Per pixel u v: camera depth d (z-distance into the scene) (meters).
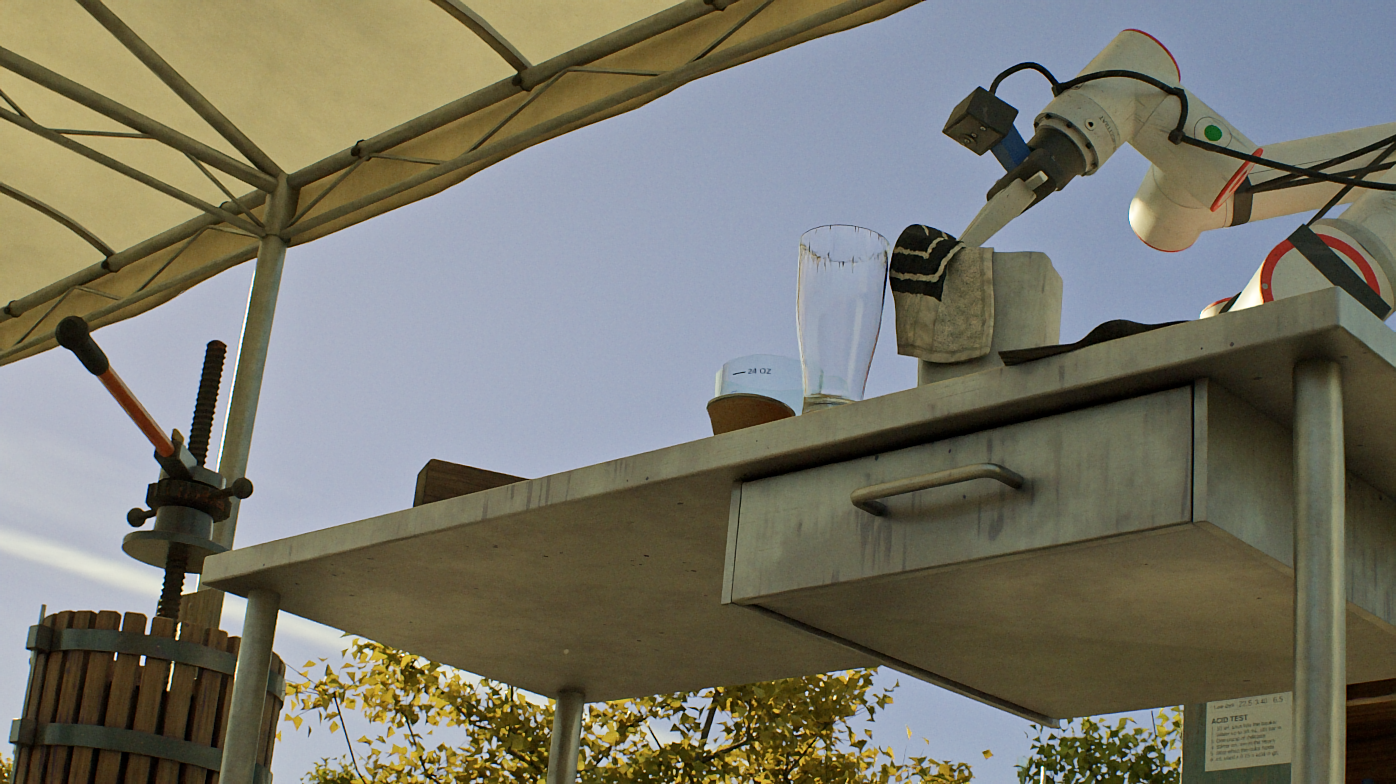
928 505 1.697
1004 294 1.847
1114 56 1.993
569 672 2.597
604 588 2.228
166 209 4.773
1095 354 1.592
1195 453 1.534
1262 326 1.492
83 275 5.026
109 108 4.164
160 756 2.724
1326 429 1.480
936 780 14.849
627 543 2.070
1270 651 1.837
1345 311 1.457
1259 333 1.492
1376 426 1.609
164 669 2.769
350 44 4.081
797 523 1.792
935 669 1.989
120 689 2.748
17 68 4.021
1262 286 1.840
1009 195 1.930
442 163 4.063
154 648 2.769
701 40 3.695
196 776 2.749
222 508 3.014
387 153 4.307
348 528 2.206
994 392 1.651
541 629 2.414
